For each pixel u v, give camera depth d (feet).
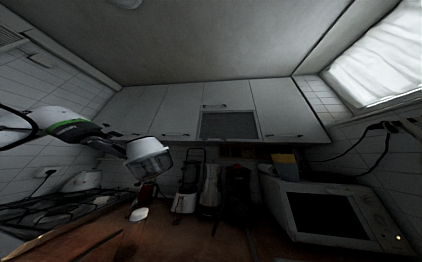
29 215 1.469
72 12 1.861
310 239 1.208
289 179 1.591
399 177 1.199
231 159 2.811
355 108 2.132
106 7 1.782
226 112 2.587
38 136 0.959
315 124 2.137
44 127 0.903
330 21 1.873
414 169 1.104
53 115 0.953
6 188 1.815
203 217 1.660
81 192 2.142
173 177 2.714
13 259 0.978
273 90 2.830
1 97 1.779
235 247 1.182
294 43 2.250
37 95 2.124
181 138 2.298
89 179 2.311
